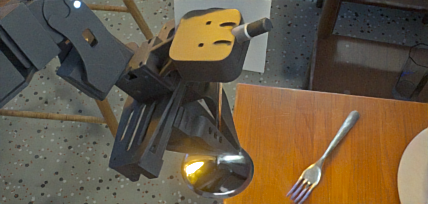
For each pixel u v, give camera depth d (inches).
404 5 56.28
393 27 78.28
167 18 78.43
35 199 64.29
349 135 35.27
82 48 16.44
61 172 66.08
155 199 64.54
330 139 35.10
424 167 33.47
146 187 65.28
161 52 17.06
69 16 16.10
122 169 17.82
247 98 36.56
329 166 34.13
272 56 75.34
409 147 33.96
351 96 36.77
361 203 32.93
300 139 35.06
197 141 19.07
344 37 53.96
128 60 17.85
